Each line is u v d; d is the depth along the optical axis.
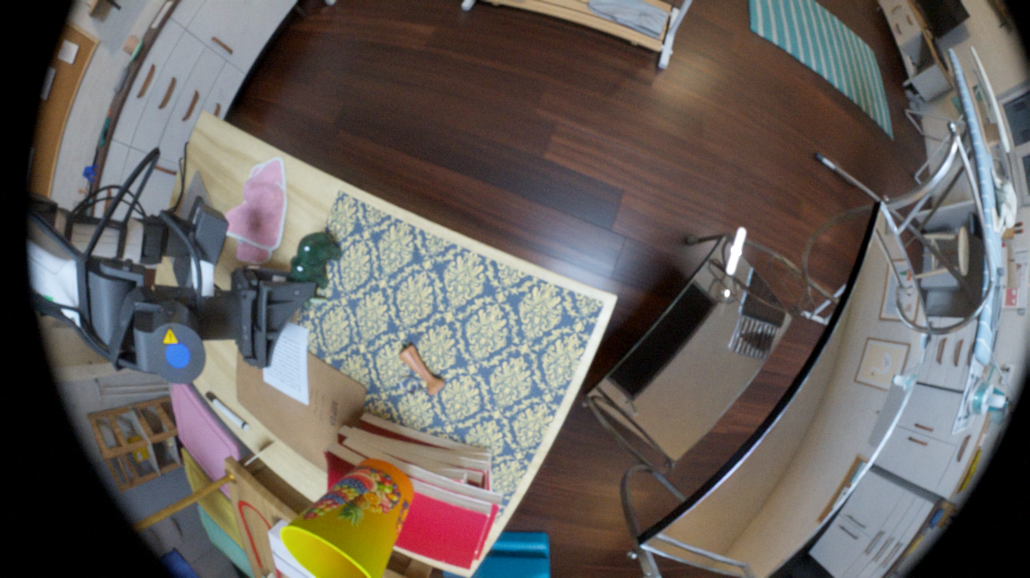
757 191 1.090
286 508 0.247
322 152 1.128
